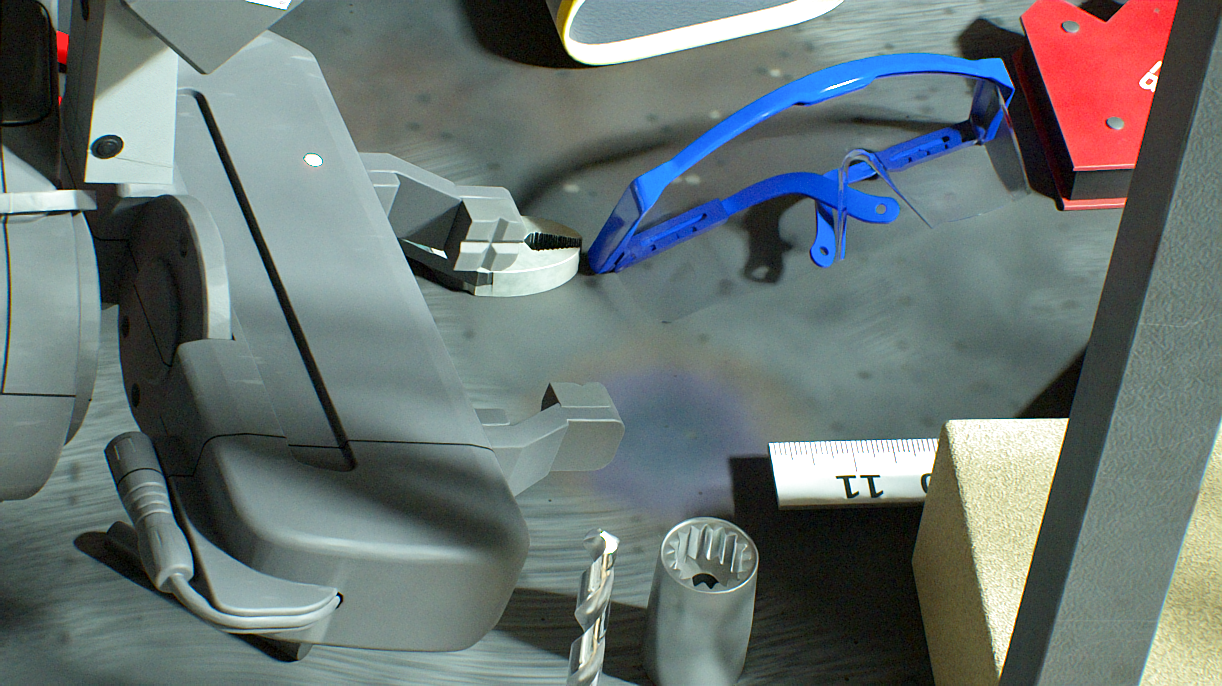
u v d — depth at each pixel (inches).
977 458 38.79
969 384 43.07
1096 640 30.65
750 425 42.27
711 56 46.85
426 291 43.35
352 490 32.12
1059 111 45.51
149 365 34.11
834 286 44.04
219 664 39.05
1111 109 45.63
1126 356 28.01
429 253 43.25
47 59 32.37
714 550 38.93
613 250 43.26
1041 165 45.94
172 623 39.39
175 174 34.78
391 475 32.46
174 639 39.24
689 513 41.22
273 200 35.04
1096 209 45.45
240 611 31.26
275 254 34.40
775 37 47.24
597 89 46.20
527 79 46.22
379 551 31.72
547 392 34.92
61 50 45.33
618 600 40.20
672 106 46.10
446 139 45.28
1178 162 26.48
